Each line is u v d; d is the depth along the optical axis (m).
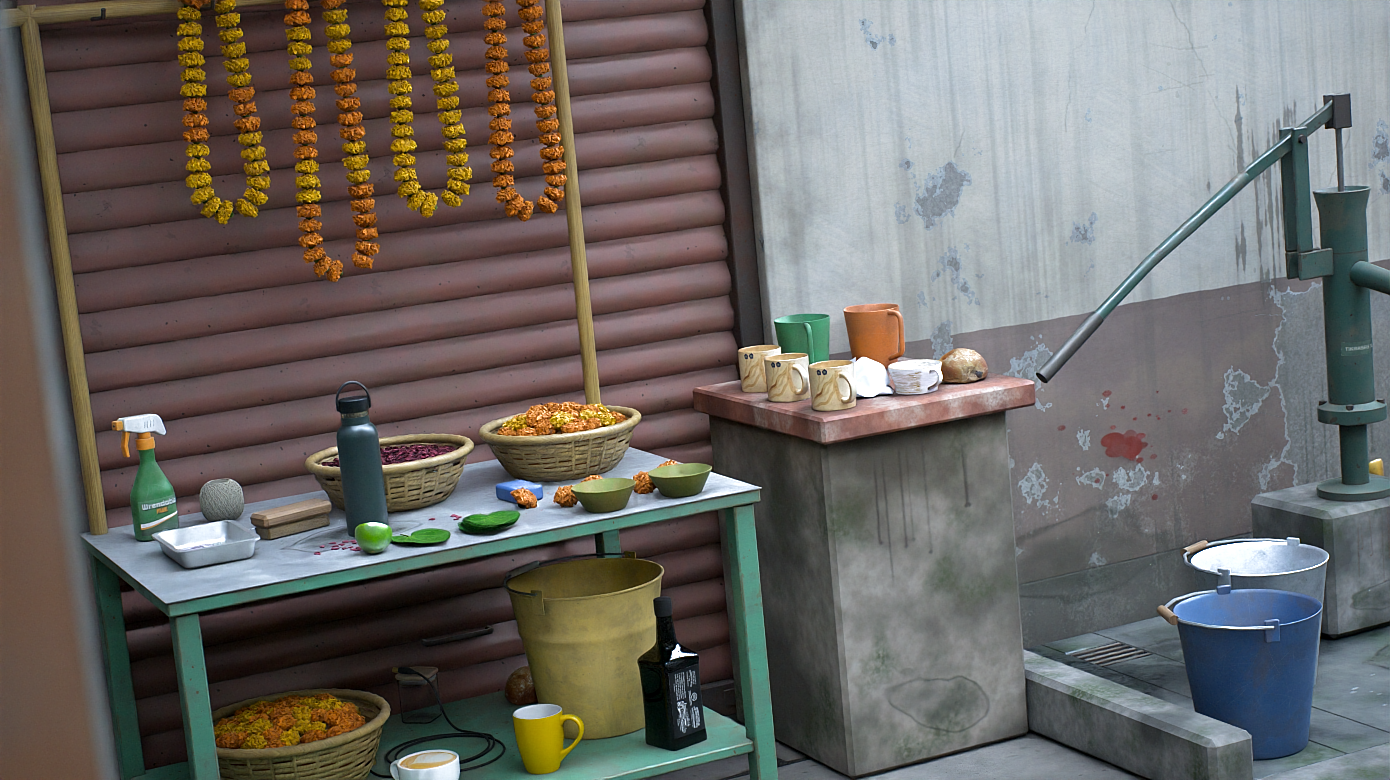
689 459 4.950
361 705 4.267
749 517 4.151
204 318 4.465
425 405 4.679
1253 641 4.348
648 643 4.321
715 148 4.900
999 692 4.681
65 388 4.343
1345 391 5.156
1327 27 5.494
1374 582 5.158
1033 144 5.172
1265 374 5.523
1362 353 5.139
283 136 4.508
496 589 4.806
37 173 4.280
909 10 4.999
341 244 4.582
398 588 4.696
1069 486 5.312
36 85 4.147
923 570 4.571
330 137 4.540
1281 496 5.274
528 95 4.705
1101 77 5.232
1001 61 5.113
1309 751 4.444
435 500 4.251
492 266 4.719
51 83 4.304
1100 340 5.307
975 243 5.134
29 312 0.667
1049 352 5.250
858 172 4.988
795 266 4.946
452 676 4.780
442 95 4.419
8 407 0.666
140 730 4.498
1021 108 5.149
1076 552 5.341
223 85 4.435
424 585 4.718
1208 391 5.456
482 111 4.680
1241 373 5.492
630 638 4.278
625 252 4.837
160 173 4.401
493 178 4.499
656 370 4.894
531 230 4.739
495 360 4.735
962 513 4.597
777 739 4.827
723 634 5.029
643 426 4.903
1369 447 5.686
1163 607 4.478
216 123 4.436
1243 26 5.387
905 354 5.086
